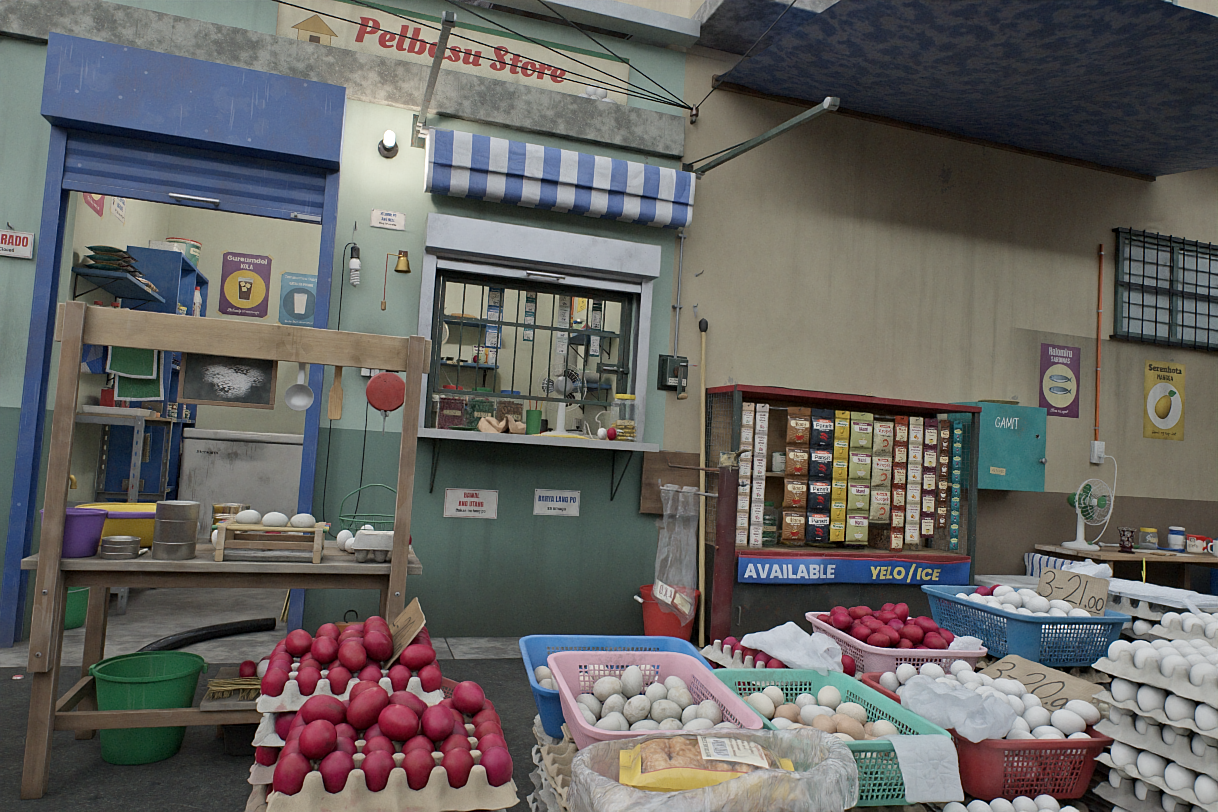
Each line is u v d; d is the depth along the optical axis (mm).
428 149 3398
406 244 3545
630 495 3817
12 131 3108
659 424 3876
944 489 3996
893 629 1881
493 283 3663
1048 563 4319
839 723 1365
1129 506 4764
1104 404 4735
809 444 4112
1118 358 4782
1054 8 2659
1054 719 1484
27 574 3061
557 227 3759
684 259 3949
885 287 4300
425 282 3478
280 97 3220
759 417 3702
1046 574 2209
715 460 3949
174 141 3165
